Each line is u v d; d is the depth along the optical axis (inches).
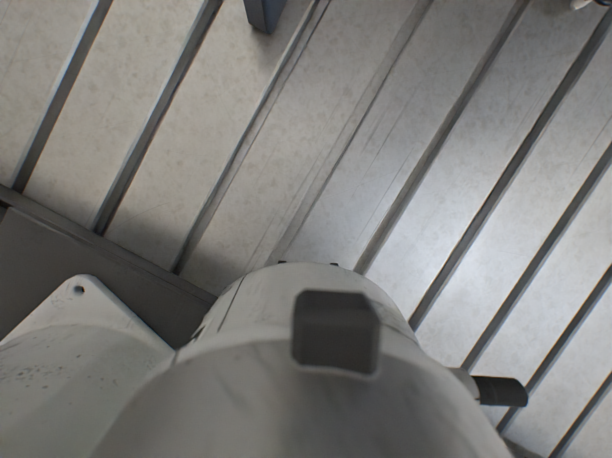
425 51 6.38
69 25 5.94
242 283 3.17
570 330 7.67
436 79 6.48
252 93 6.31
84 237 6.01
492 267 7.17
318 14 6.60
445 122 7.08
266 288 2.81
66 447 2.87
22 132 6.17
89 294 4.70
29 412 2.94
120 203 6.49
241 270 6.84
